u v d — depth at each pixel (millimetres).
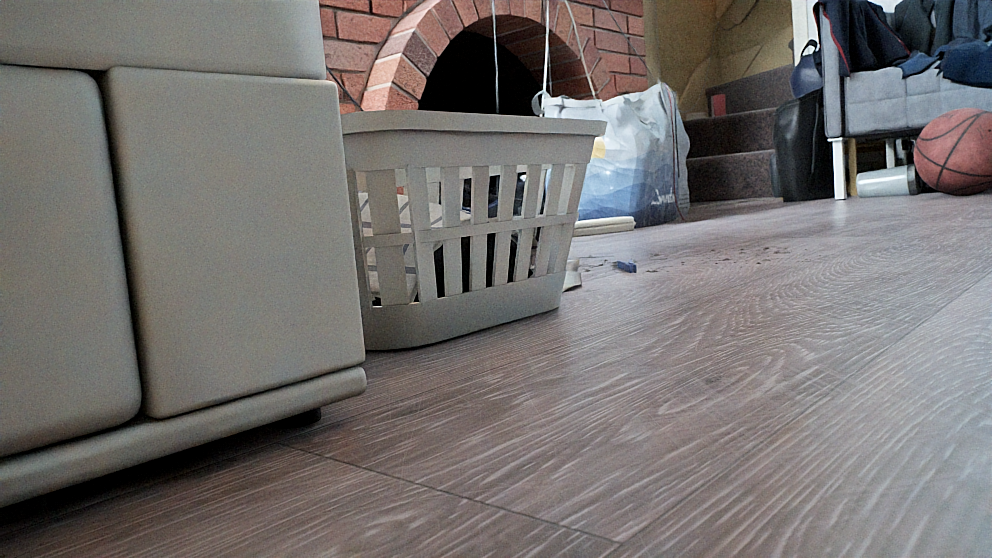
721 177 3508
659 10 4018
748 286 717
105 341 284
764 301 625
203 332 313
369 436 349
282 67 341
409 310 535
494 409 375
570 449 308
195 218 310
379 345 546
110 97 288
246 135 327
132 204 292
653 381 402
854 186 2748
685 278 817
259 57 332
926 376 367
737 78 4464
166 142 301
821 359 418
